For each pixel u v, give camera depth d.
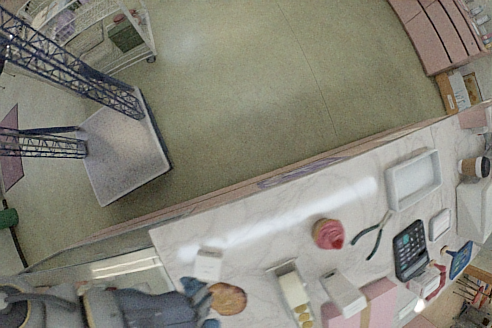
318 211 0.360
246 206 0.350
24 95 1.070
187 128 1.230
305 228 0.360
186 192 1.248
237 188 0.857
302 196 0.357
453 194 0.395
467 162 0.351
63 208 1.174
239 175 1.267
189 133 1.233
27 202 1.130
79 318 0.089
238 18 1.214
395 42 1.316
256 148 1.267
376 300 0.330
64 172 1.165
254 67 1.242
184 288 0.219
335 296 0.292
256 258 0.356
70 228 1.186
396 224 0.377
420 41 1.202
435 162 0.359
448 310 1.591
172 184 1.239
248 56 1.235
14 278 0.068
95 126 1.006
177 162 1.235
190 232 0.345
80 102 1.151
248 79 1.243
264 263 0.357
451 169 0.390
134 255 0.349
